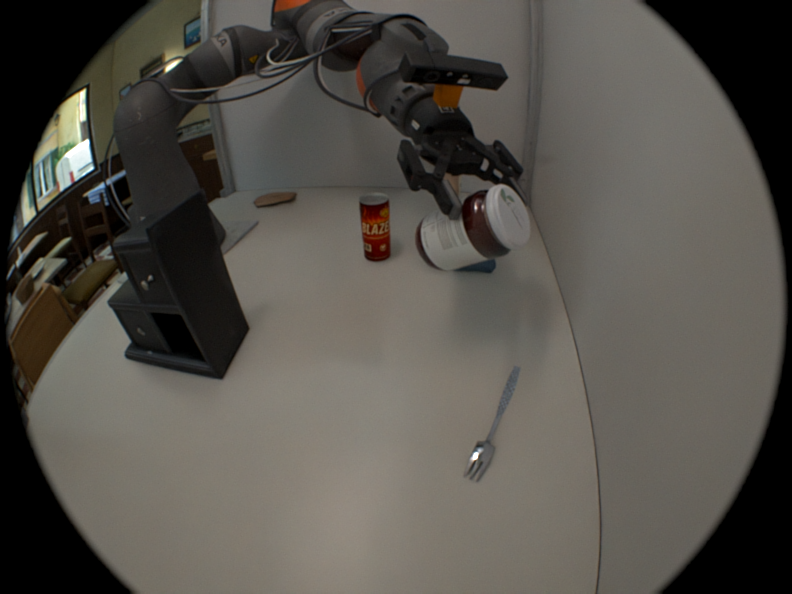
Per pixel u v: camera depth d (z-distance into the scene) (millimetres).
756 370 84
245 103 806
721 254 132
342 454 318
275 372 407
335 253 636
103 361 406
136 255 295
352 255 627
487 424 341
